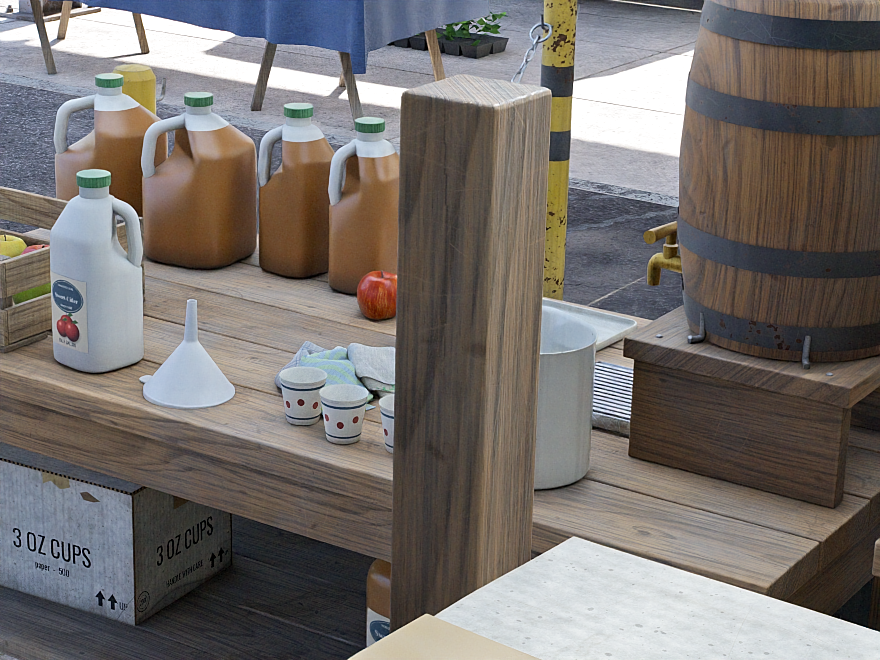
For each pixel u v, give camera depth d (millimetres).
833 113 2173
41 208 2966
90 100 3162
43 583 2938
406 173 807
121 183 3134
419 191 805
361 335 2795
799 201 2205
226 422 2477
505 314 814
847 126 2177
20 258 2678
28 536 2928
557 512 2248
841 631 670
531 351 839
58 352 2645
